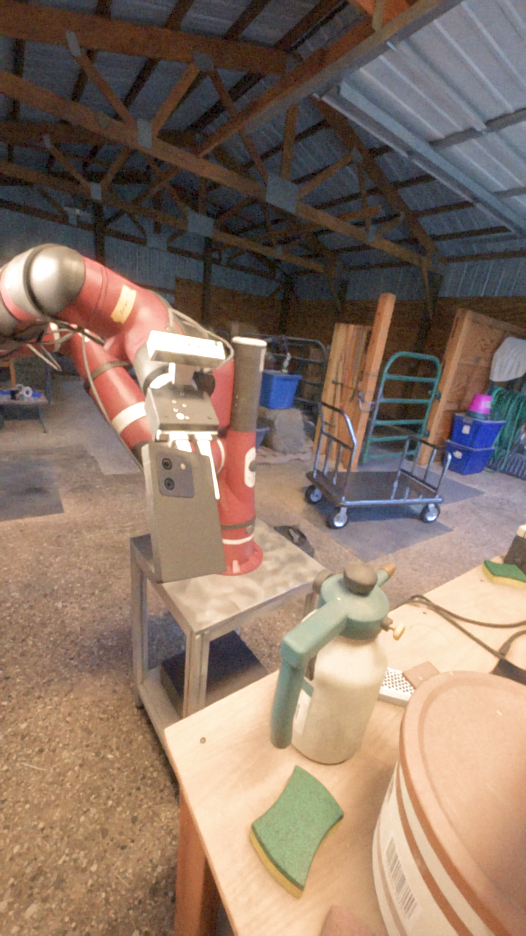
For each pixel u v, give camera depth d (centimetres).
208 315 892.8
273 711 37.8
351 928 31.0
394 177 510.1
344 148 494.4
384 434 660.8
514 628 75.7
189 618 81.6
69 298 42.8
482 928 23.8
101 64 370.9
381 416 792.7
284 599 96.6
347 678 40.2
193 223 599.1
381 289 761.2
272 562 106.5
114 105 315.4
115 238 742.1
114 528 246.3
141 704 133.6
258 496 328.6
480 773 29.6
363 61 189.9
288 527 216.5
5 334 53.8
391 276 739.0
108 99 311.8
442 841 24.9
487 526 336.3
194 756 44.8
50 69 367.4
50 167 624.2
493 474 508.3
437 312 662.0
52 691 136.2
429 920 27.7
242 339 80.8
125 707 134.4
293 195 435.8
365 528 297.5
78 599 181.6
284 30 356.4
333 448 457.1
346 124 439.5
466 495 408.7
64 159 482.1
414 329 703.7
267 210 729.7
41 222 667.6
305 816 38.4
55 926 84.4
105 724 127.9
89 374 68.8
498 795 28.3
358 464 463.2
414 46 180.8
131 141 331.2
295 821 37.9
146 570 100.1
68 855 96.1
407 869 29.9
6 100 413.7
